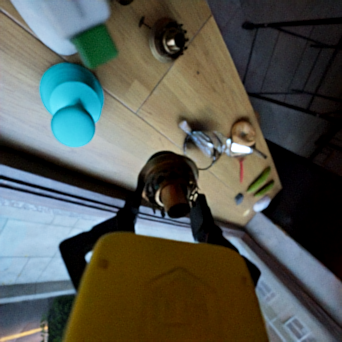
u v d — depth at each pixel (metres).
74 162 0.352
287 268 1.052
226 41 1.215
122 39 0.272
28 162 0.285
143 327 0.064
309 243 1.166
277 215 1.367
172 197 0.147
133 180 0.467
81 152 0.348
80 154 0.350
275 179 1.075
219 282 0.088
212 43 0.354
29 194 0.281
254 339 0.070
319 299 0.901
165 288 0.079
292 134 2.743
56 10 0.053
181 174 0.150
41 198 0.296
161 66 0.331
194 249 0.101
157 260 0.089
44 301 1.770
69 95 0.209
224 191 0.782
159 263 0.088
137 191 0.148
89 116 0.171
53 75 0.229
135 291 0.074
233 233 1.060
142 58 0.305
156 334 0.063
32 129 0.278
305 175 1.332
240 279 0.093
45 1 0.051
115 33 0.262
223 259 0.101
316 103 2.576
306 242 1.179
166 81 0.354
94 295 0.069
